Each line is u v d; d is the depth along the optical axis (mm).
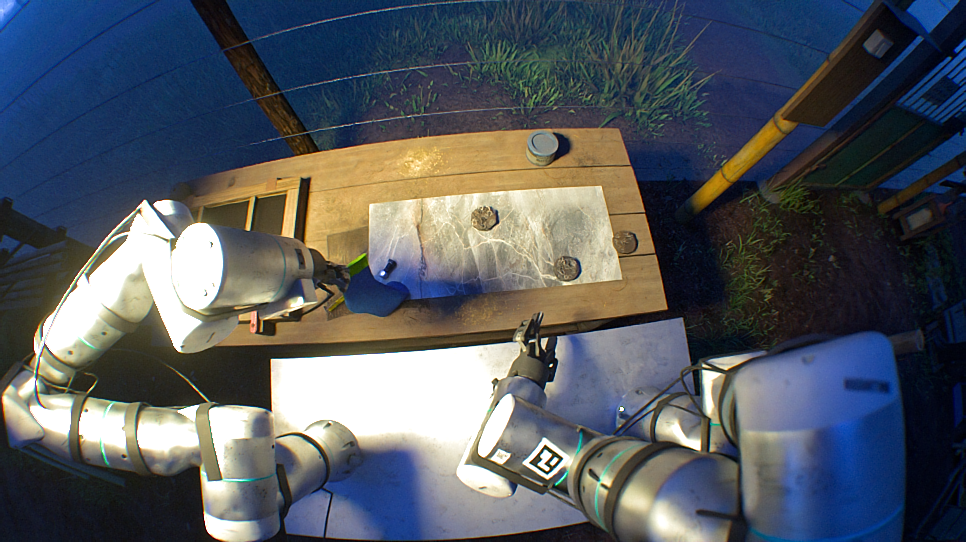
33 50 3554
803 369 120
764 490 125
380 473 749
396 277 927
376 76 2199
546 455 428
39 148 2235
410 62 2221
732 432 250
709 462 210
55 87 2651
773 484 120
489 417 527
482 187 1004
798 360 126
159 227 368
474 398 803
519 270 930
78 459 270
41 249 1024
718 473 199
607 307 901
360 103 2122
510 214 976
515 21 2231
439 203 988
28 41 3803
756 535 123
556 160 1031
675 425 539
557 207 982
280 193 972
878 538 70
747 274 1745
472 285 919
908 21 350
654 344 832
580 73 2109
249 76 931
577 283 918
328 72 2202
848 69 615
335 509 718
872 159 1440
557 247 948
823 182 1810
